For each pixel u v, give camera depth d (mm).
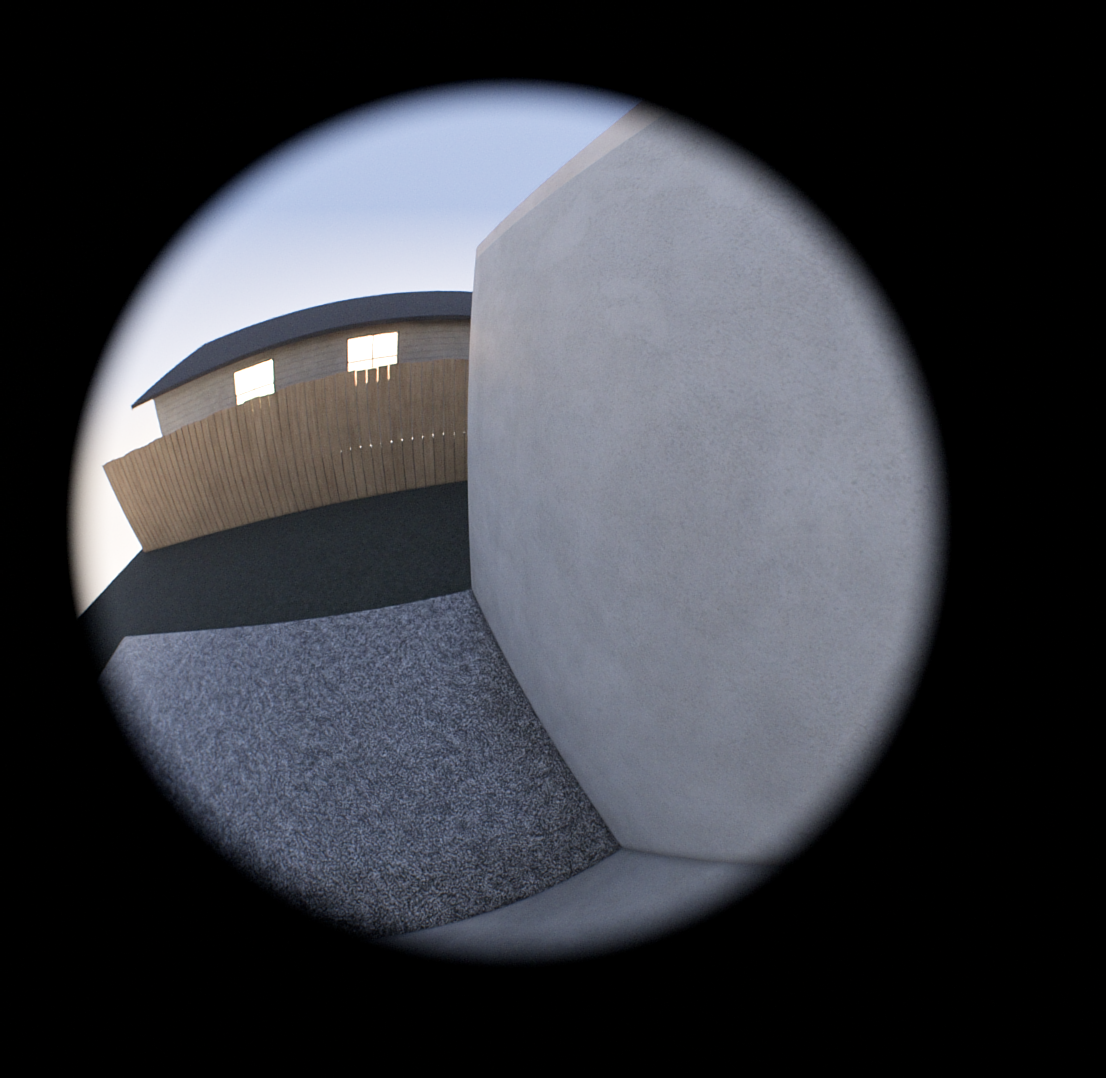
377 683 1485
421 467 3852
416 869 500
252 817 411
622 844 606
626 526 619
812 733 157
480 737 1268
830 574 186
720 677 375
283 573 2240
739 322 236
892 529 97
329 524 3074
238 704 956
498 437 1234
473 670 1678
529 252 652
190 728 603
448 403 3544
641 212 262
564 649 989
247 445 2464
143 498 1571
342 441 3174
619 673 692
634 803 579
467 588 2388
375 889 354
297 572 2292
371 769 962
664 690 524
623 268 387
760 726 259
